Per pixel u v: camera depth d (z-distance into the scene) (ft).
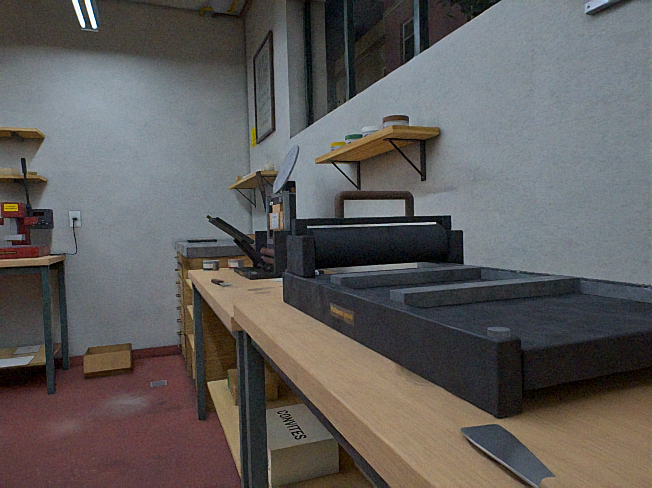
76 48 11.285
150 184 11.968
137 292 11.927
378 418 1.386
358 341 2.259
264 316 3.012
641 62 2.629
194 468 6.397
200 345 7.978
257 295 4.822
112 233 11.681
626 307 1.974
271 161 10.612
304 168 8.387
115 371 10.646
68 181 11.302
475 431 1.221
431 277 2.971
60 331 11.328
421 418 1.377
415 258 3.472
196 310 7.938
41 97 11.052
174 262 12.230
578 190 3.049
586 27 2.946
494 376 1.358
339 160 6.059
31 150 11.008
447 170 4.377
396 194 3.474
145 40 11.832
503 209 3.704
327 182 7.334
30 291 11.079
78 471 6.407
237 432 6.015
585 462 1.103
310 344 2.270
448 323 1.587
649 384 1.600
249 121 12.698
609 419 1.333
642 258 2.670
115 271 11.729
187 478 6.146
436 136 4.521
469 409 1.432
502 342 1.350
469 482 1.033
